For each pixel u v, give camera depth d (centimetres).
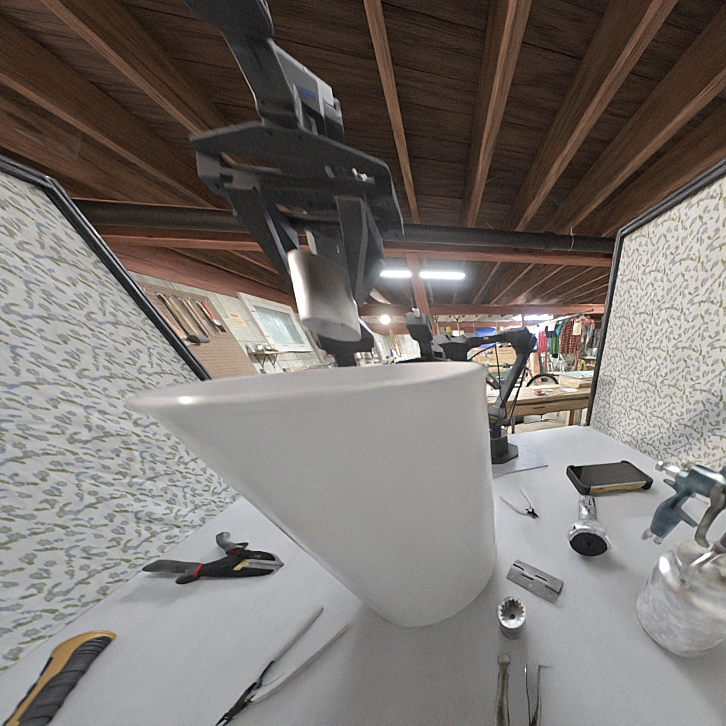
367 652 30.5
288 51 77.8
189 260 186.2
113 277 48.4
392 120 83.0
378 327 652.1
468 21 72.6
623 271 73.9
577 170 137.0
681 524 49.1
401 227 21.7
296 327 307.3
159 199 132.3
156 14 68.2
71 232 43.8
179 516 51.4
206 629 33.9
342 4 67.9
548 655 29.4
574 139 94.5
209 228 120.9
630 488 59.6
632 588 36.9
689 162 117.4
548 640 30.9
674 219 56.4
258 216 16.9
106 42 60.1
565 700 25.6
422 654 30.0
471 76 87.3
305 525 17.3
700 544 24.7
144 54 69.1
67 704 27.0
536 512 54.6
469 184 132.7
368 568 21.5
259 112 15.9
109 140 85.9
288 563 44.2
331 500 15.9
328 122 18.6
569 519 52.0
